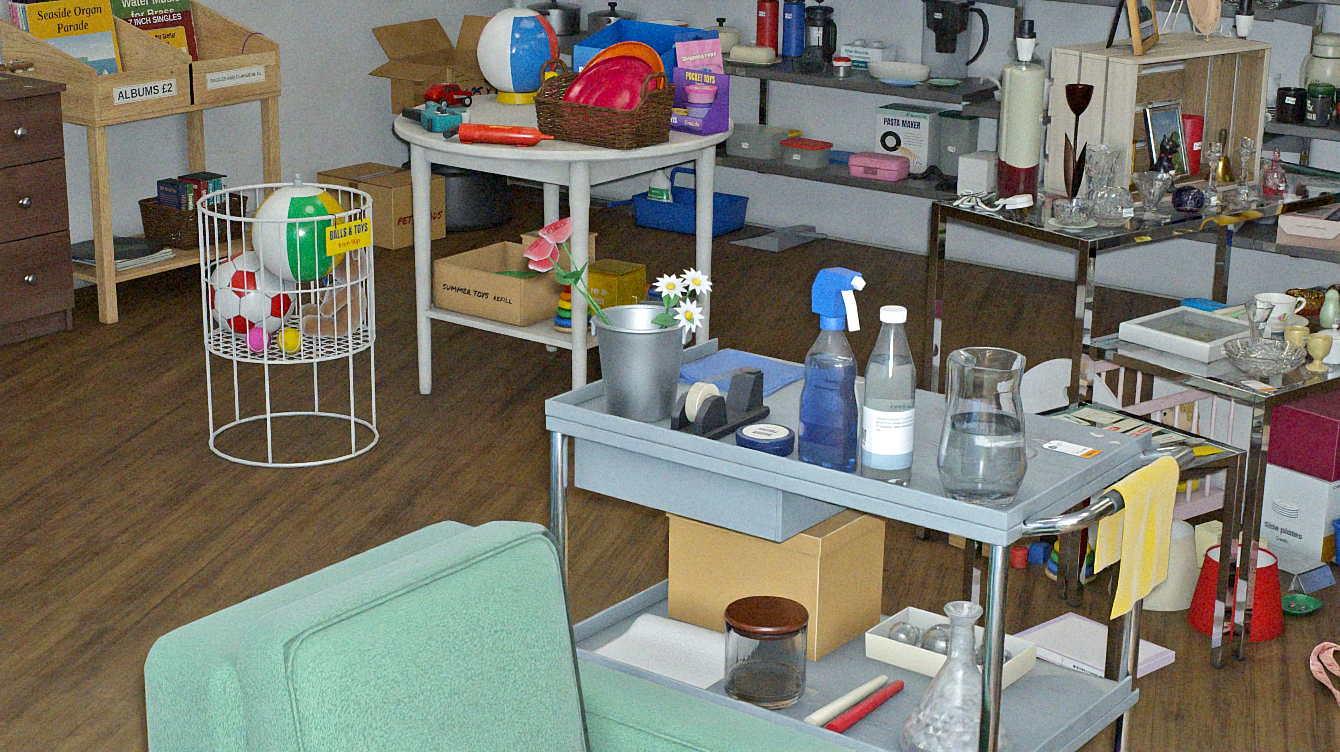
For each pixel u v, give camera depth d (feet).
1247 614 14.034
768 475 9.066
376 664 7.753
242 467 17.495
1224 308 15.412
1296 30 21.564
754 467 9.111
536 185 28.012
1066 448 9.382
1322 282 21.988
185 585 15.120
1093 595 15.153
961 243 24.421
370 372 20.060
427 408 19.042
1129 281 23.277
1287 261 22.161
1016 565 15.606
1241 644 14.080
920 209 24.644
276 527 16.217
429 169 18.854
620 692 8.974
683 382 10.257
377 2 25.690
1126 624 9.728
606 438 9.563
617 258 24.400
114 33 22.170
